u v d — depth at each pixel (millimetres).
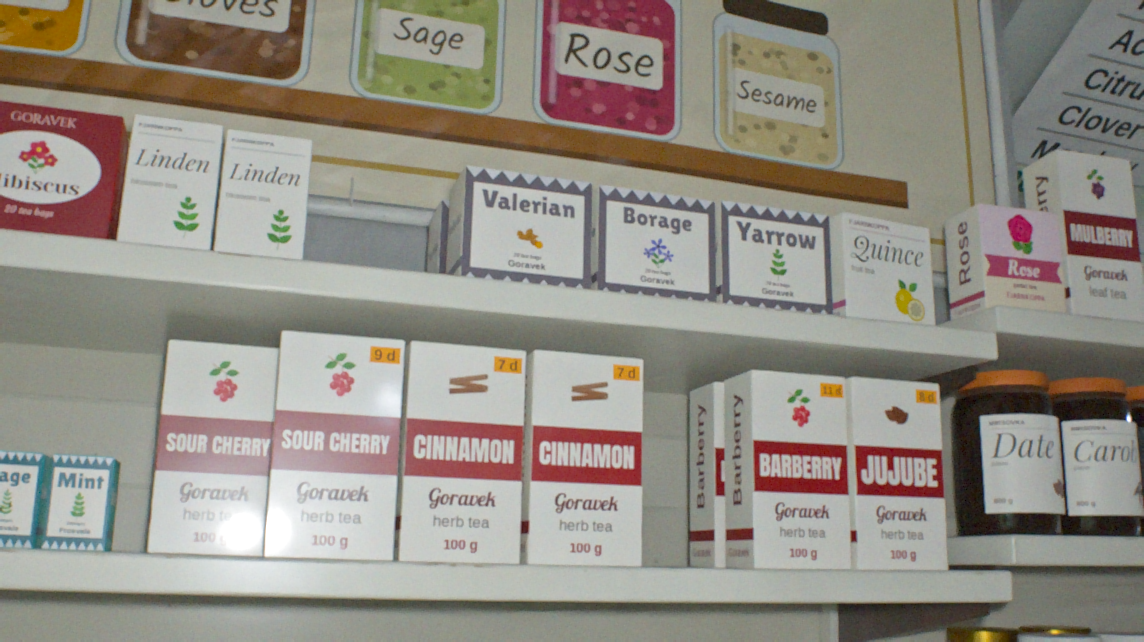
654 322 781
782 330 814
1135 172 1569
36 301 744
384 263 1035
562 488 751
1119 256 973
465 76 1084
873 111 1246
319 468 708
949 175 1261
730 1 1209
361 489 714
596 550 749
